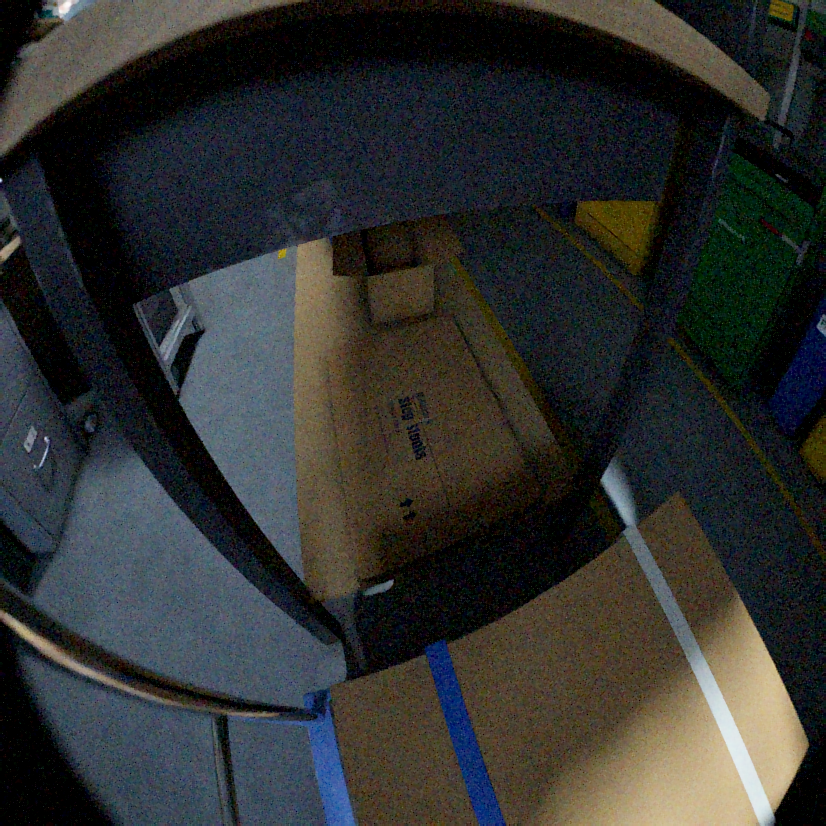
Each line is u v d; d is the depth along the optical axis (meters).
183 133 0.143
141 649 0.506
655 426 1.011
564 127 0.236
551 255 1.743
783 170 0.910
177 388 1.042
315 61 0.156
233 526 0.288
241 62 0.138
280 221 0.201
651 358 0.418
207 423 0.987
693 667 0.261
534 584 0.719
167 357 0.991
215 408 1.031
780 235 0.744
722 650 0.264
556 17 0.133
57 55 0.052
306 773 0.437
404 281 0.921
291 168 0.186
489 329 0.963
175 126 0.139
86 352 0.138
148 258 0.169
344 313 1.005
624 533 0.386
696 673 0.256
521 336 1.297
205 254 0.189
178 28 0.079
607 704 0.259
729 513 0.775
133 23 0.067
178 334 1.078
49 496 0.590
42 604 0.445
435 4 0.135
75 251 0.111
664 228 1.542
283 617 0.645
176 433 0.216
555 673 0.288
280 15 0.109
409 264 1.183
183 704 0.150
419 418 0.723
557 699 0.270
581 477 0.628
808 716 0.322
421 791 0.217
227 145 0.160
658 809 0.172
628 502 0.842
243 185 0.178
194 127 0.145
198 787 0.355
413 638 0.644
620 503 0.842
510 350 1.243
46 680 0.322
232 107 0.150
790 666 0.434
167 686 0.141
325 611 0.569
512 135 0.227
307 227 0.211
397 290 0.930
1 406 0.424
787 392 0.919
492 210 2.116
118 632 0.509
